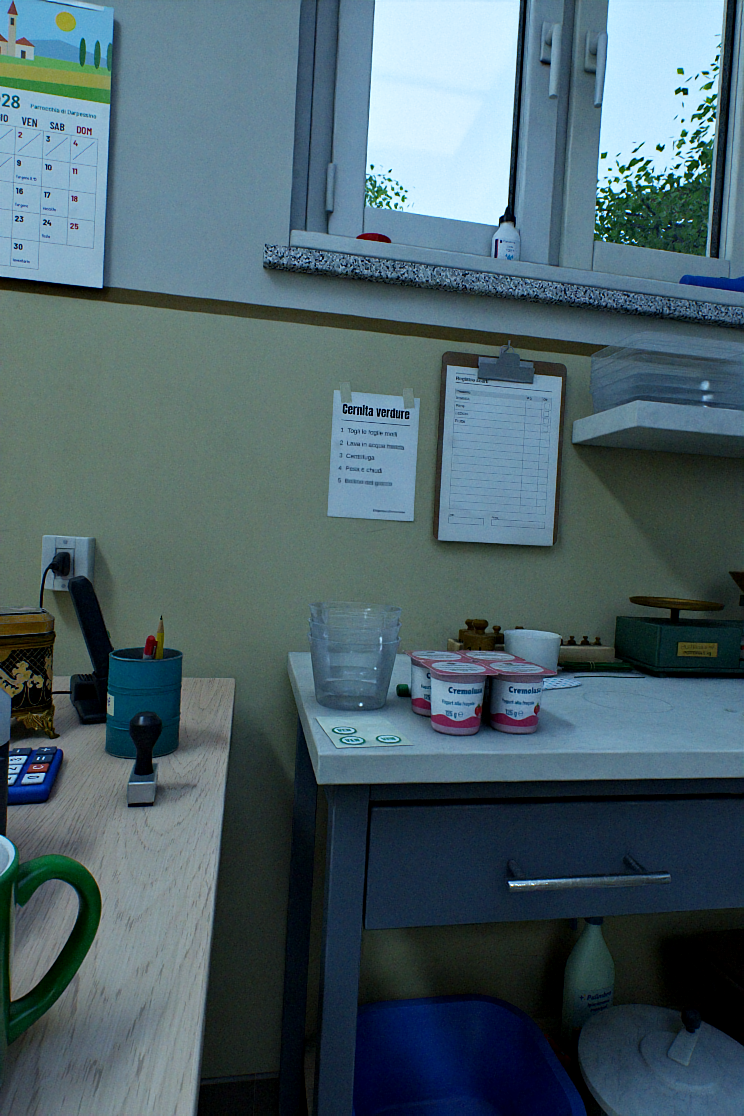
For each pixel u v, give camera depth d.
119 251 1.025
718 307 1.192
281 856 1.111
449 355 1.116
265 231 1.064
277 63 1.057
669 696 0.897
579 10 1.223
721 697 0.909
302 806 1.038
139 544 1.048
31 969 0.344
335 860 0.626
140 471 1.044
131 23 1.015
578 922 1.219
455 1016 0.998
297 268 1.060
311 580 1.101
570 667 1.034
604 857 0.678
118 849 0.475
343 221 1.159
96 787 0.584
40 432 1.015
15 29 0.976
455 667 0.680
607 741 0.671
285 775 1.107
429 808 0.641
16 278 1.000
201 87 1.037
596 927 1.097
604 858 0.678
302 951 1.048
